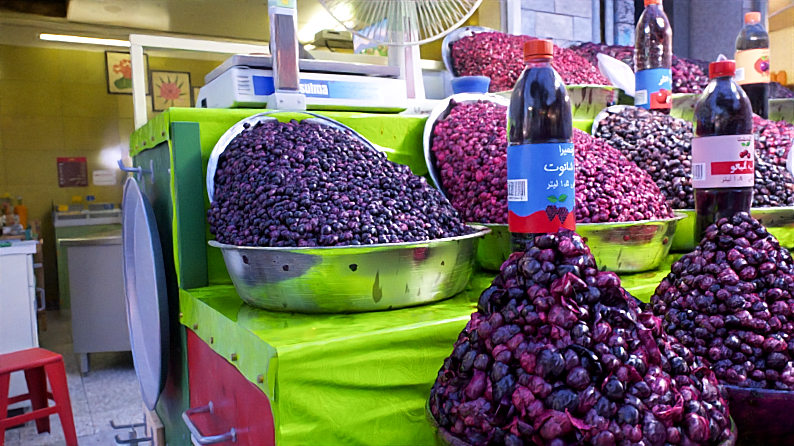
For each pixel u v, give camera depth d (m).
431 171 1.084
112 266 3.780
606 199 0.912
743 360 0.603
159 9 5.672
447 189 1.108
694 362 0.515
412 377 0.644
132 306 1.293
